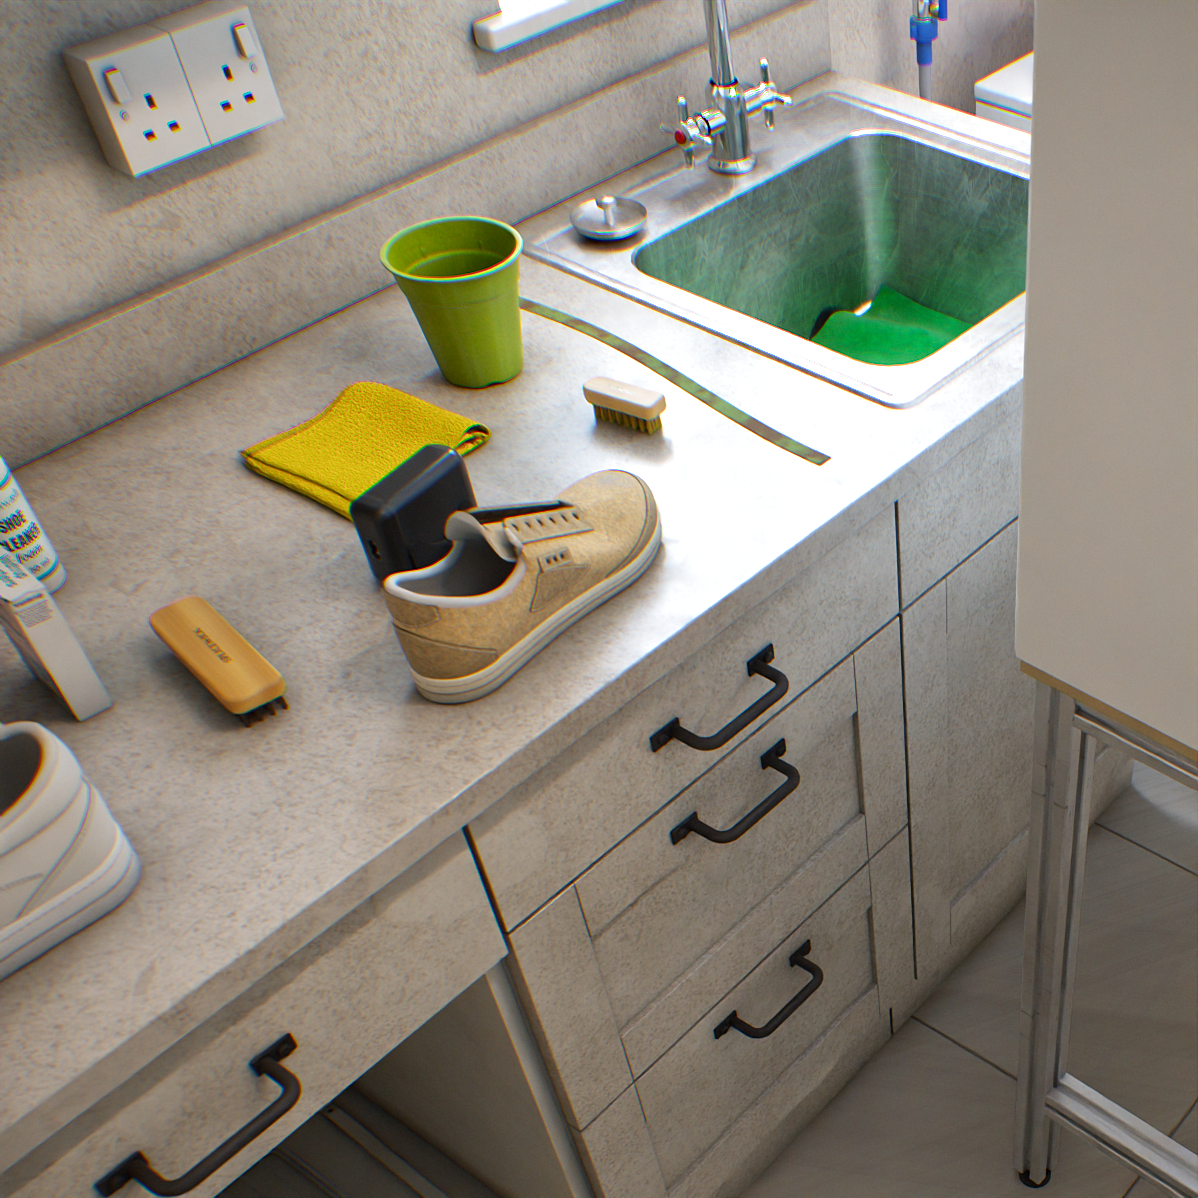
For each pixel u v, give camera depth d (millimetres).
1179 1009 2051
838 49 1837
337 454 1263
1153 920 2152
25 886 895
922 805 1663
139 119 1195
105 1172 951
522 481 1260
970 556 1499
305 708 1077
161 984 918
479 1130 1529
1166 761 1219
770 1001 1582
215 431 1298
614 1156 1465
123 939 939
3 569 1005
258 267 1344
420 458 1149
